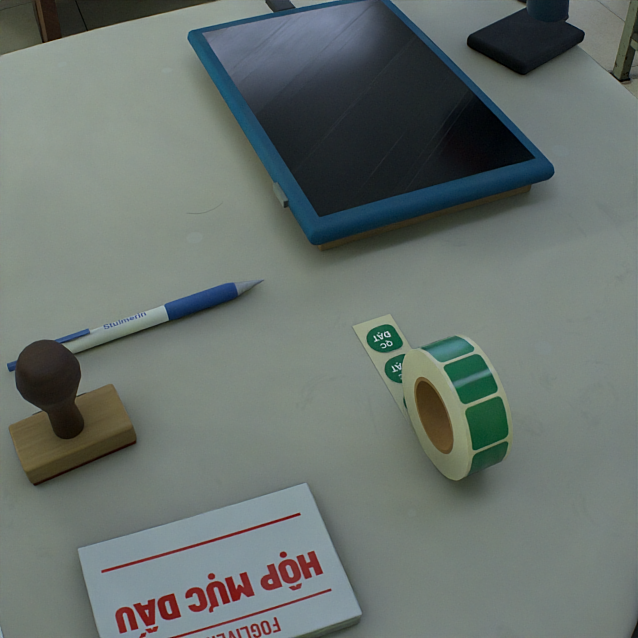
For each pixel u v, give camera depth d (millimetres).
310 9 627
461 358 357
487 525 373
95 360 433
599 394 422
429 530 372
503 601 348
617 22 2262
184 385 424
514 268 481
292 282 471
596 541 367
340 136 518
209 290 453
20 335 444
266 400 419
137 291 466
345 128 523
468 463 353
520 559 362
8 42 2144
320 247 485
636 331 451
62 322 450
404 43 594
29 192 522
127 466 392
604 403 418
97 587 338
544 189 528
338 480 389
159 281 471
